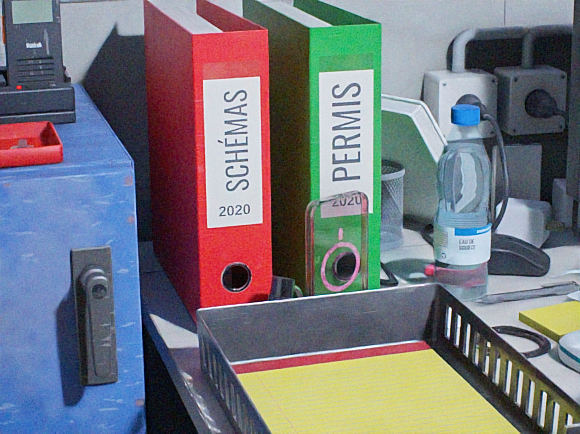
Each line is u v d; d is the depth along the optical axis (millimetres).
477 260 1485
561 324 1401
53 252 1261
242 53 1337
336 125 1384
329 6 1509
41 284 1266
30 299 1267
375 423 1178
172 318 1462
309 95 1370
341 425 1175
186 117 1382
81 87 1626
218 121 1350
